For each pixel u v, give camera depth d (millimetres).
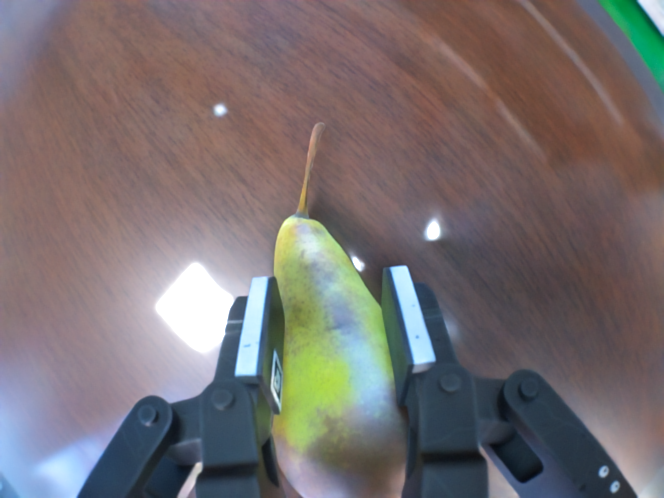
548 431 50
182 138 141
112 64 139
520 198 138
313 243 118
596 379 143
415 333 78
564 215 137
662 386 141
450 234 140
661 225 133
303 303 110
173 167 142
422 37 133
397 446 80
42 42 139
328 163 140
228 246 144
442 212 140
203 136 141
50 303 152
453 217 140
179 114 140
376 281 143
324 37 135
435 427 57
